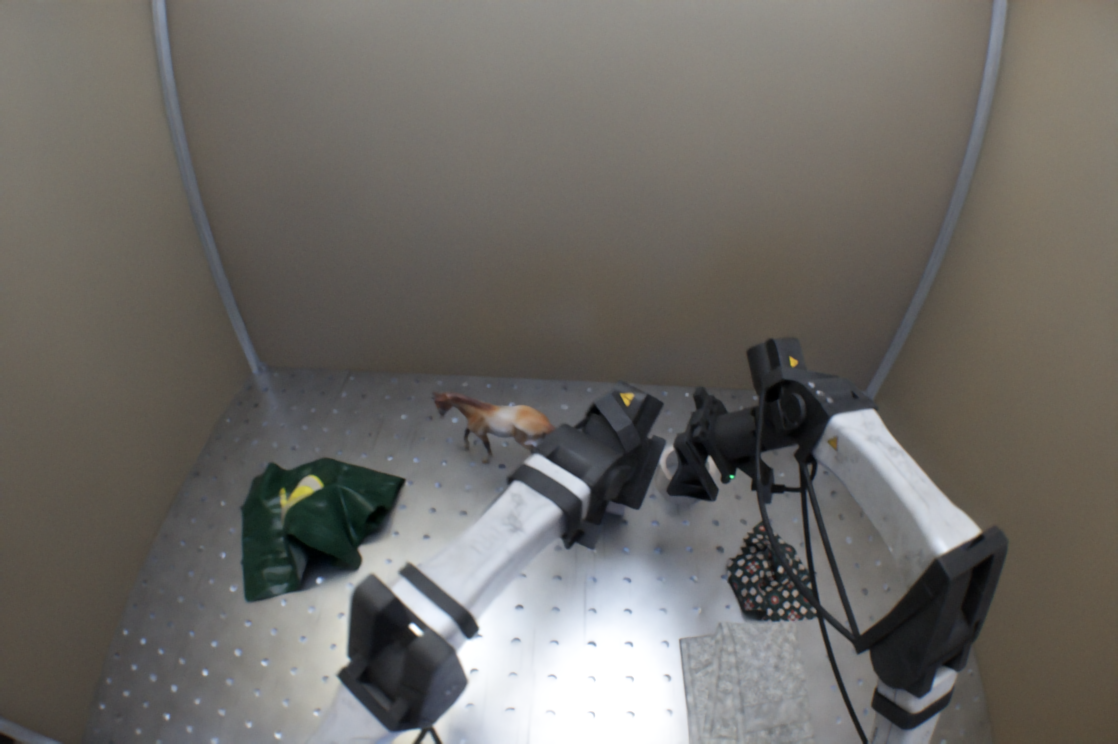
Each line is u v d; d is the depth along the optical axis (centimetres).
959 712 38.2
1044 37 24.1
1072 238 32.3
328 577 60.9
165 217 60.6
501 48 53.1
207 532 63.7
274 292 82.5
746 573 59.9
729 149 60.9
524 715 48.1
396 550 65.4
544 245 74.7
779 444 47.9
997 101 40.8
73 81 30.5
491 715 47.9
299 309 85.3
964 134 49.4
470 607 31.0
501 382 93.9
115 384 53.1
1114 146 19.3
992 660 40.1
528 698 49.8
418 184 67.9
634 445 46.4
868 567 61.1
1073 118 25.5
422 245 75.4
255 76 53.3
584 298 81.2
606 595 61.1
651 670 52.5
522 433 69.7
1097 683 17.1
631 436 46.2
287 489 69.4
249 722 42.8
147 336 60.4
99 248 46.3
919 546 25.1
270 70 53.0
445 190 68.6
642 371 91.8
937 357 68.3
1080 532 29.8
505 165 65.6
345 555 60.4
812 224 67.3
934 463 67.4
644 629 57.0
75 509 42.7
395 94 57.7
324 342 90.9
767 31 47.3
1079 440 32.7
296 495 65.7
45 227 34.4
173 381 68.2
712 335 84.7
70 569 39.4
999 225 48.3
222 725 40.6
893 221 64.0
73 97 31.8
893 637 24.8
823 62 48.7
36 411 36.2
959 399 61.6
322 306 84.6
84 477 45.4
